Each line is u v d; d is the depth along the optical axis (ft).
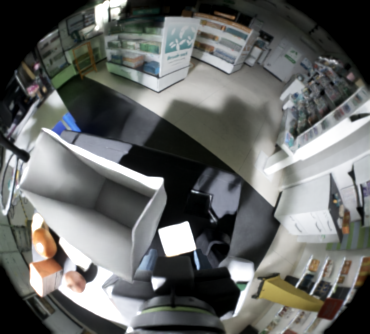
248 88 7.252
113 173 0.589
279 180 5.430
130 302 0.208
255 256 4.258
